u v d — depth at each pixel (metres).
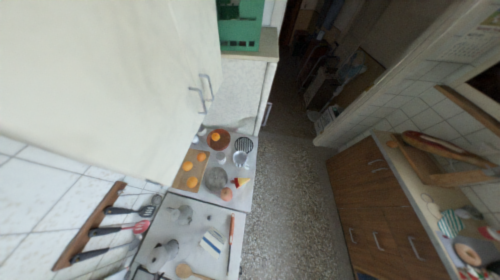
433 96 0.910
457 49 0.708
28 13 0.085
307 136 2.013
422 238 0.656
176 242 0.611
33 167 0.267
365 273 0.992
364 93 1.148
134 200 0.559
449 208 0.660
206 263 0.573
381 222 0.871
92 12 0.119
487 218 0.615
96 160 0.145
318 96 2.115
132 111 0.179
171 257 0.552
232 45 0.597
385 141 0.947
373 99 1.091
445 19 0.661
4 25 0.077
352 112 1.266
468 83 0.580
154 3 0.184
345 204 1.205
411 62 0.817
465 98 0.599
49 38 0.096
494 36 0.627
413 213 0.712
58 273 0.330
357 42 1.837
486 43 0.656
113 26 0.138
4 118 0.083
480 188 0.653
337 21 2.374
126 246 0.550
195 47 0.319
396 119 1.141
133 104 0.179
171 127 0.275
